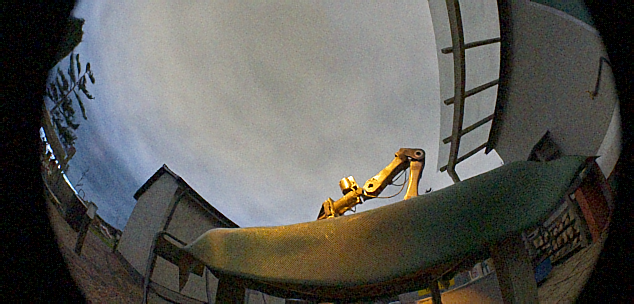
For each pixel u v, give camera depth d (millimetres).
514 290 117
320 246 272
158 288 346
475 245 185
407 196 626
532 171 187
